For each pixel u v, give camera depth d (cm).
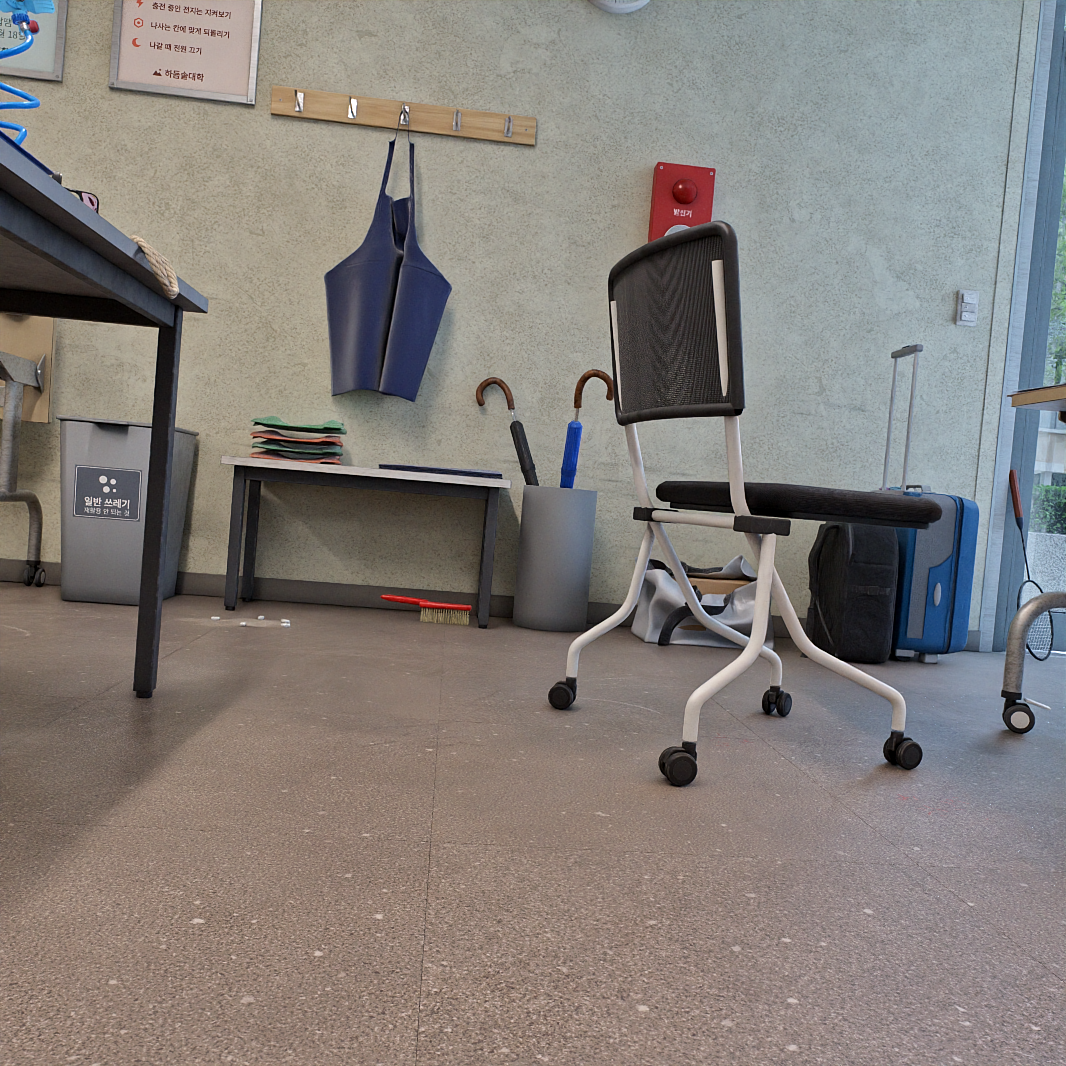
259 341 314.1
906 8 330.0
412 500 320.7
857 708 216.3
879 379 334.2
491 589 324.4
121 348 310.1
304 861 103.4
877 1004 82.9
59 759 131.3
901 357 315.5
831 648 290.4
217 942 84.0
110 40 306.2
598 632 190.4
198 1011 73.0
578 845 115.2
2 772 124.0
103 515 276.2
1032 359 342.3
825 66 328.1
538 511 300.3
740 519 153.0
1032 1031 80.5
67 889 91.9
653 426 327.4
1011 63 334.2
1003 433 339.4
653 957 88.1
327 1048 69.7
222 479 314.7
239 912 90.1
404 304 306.0
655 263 162.3
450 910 94.3
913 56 330.9
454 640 265.7
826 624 297.0
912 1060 74.6
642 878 106.6
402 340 305.3
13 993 73.4
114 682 180.1
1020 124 335.1
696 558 330.6
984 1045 77.7
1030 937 99.6
